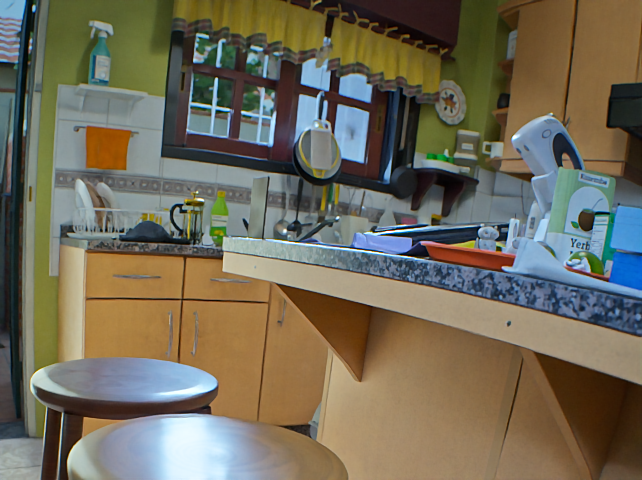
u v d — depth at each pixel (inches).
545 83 89.25
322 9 85.53
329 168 95.86
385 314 44.30
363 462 48.77
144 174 89.39
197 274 78.74
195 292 79.64
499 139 113.28
